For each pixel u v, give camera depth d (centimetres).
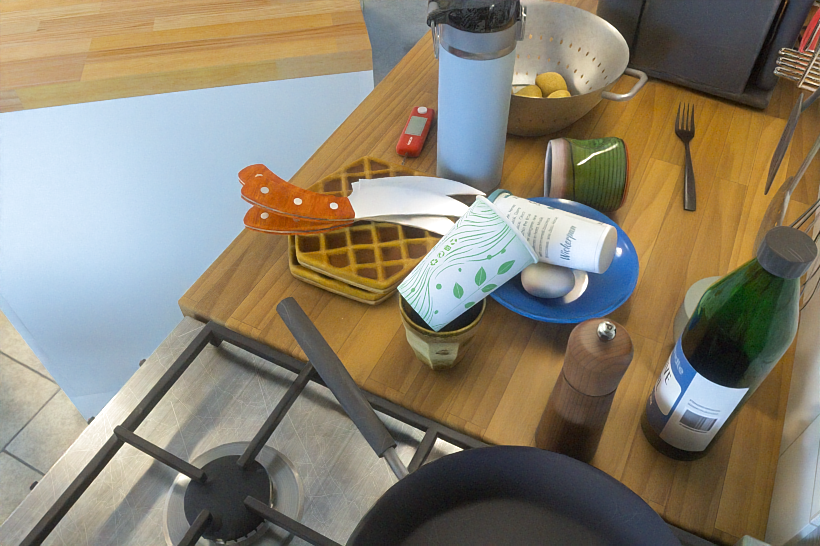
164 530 56.5
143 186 113.0
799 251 42.3
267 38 103.4
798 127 91.5
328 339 68.9
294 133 110.4
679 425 55.8
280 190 69.3
